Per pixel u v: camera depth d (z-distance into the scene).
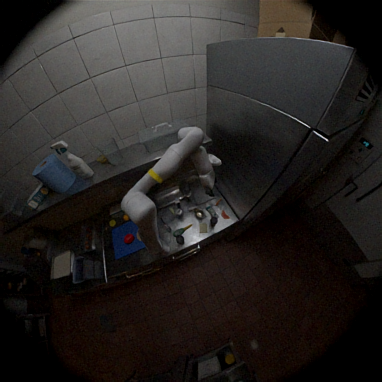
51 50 0.238
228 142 0.739
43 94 0.343
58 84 0.356
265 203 0.616
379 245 0.498
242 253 1.528
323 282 1.027
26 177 0.543
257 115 0.449
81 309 1.125
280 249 1.464
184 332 1.009
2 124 0.282
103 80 0.455
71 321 0.986
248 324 0.978
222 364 0.657
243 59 0.358
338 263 1.018
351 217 0.837
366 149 0.573
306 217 1.518
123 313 1.153
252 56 0.318
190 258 1.570
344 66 0.111
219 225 0.979
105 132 0.661
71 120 0.510
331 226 1.119
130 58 0.431
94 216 1.139
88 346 0.805
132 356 0.804
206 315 1.117
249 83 0.402
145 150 0.740
